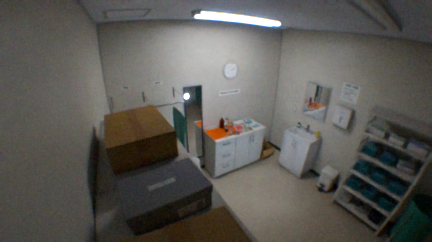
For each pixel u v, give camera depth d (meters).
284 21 2.175
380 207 1.869
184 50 2.522
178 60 2.537
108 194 0.683
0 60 0.205
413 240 1.349
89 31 1.293
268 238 2.139
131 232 0.534
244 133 3.137
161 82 2.535
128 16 1.693
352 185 2.272
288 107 3.634
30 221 0.213
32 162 0.278
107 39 1.944
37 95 0.349
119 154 0.778
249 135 3.251
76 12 0.827
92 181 0.706
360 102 2.287
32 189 0.252
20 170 0.230
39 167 0.301
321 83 2.837
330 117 2.811
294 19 1.904
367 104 2.193
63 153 0.462
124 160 0.802
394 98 1.824
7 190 0.181
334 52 2.482
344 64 2.386
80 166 0.598
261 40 3.135
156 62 2.387
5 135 0.206
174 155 0.956
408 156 1.734
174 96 2.719
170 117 2.821
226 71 3.005
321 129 2.964
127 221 0.464
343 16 1.276
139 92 2.424
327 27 2.139
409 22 0.868
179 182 0.625
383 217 2.002
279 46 3.412
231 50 2.910
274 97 3.888
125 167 0.817
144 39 2.182
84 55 1.027
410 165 1.586
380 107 2.024
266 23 2.205
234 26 2.760
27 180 0.244
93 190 0.679
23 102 0.279
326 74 2.711
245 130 3.208
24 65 0.291
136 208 0.505
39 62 0.371
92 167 0.774
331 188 2.900
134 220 0.477
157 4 1.299
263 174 3.381
